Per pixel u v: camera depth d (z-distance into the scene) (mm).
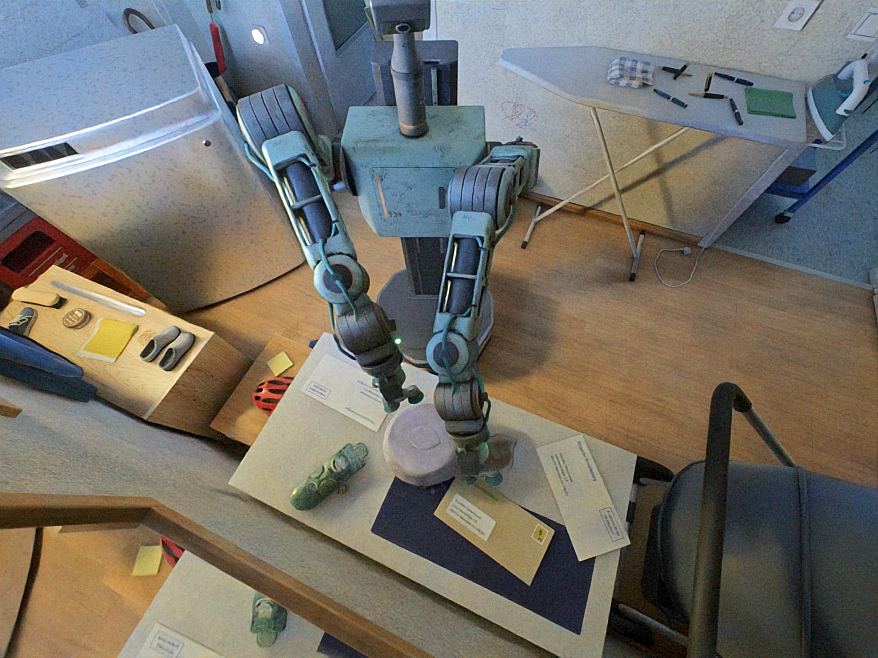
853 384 1684
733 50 1333
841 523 578
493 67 1708
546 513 724
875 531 562
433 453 715
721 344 1793
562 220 2189
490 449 783
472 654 505
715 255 2040
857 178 2283
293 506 713
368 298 537
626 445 1587
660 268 2010
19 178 1178
